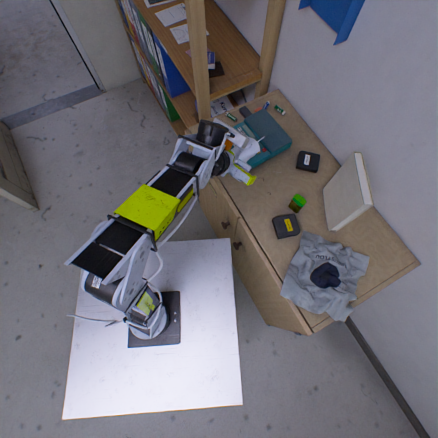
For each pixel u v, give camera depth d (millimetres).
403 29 532
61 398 1324
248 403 1319
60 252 1587
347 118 774
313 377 1361
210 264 777
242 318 1460
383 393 1337
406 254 778
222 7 1110
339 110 787
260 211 825
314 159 874
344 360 1389
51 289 1511
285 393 1335
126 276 340
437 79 519
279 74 970
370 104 682
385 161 722
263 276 869
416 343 976
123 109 1977
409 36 528
